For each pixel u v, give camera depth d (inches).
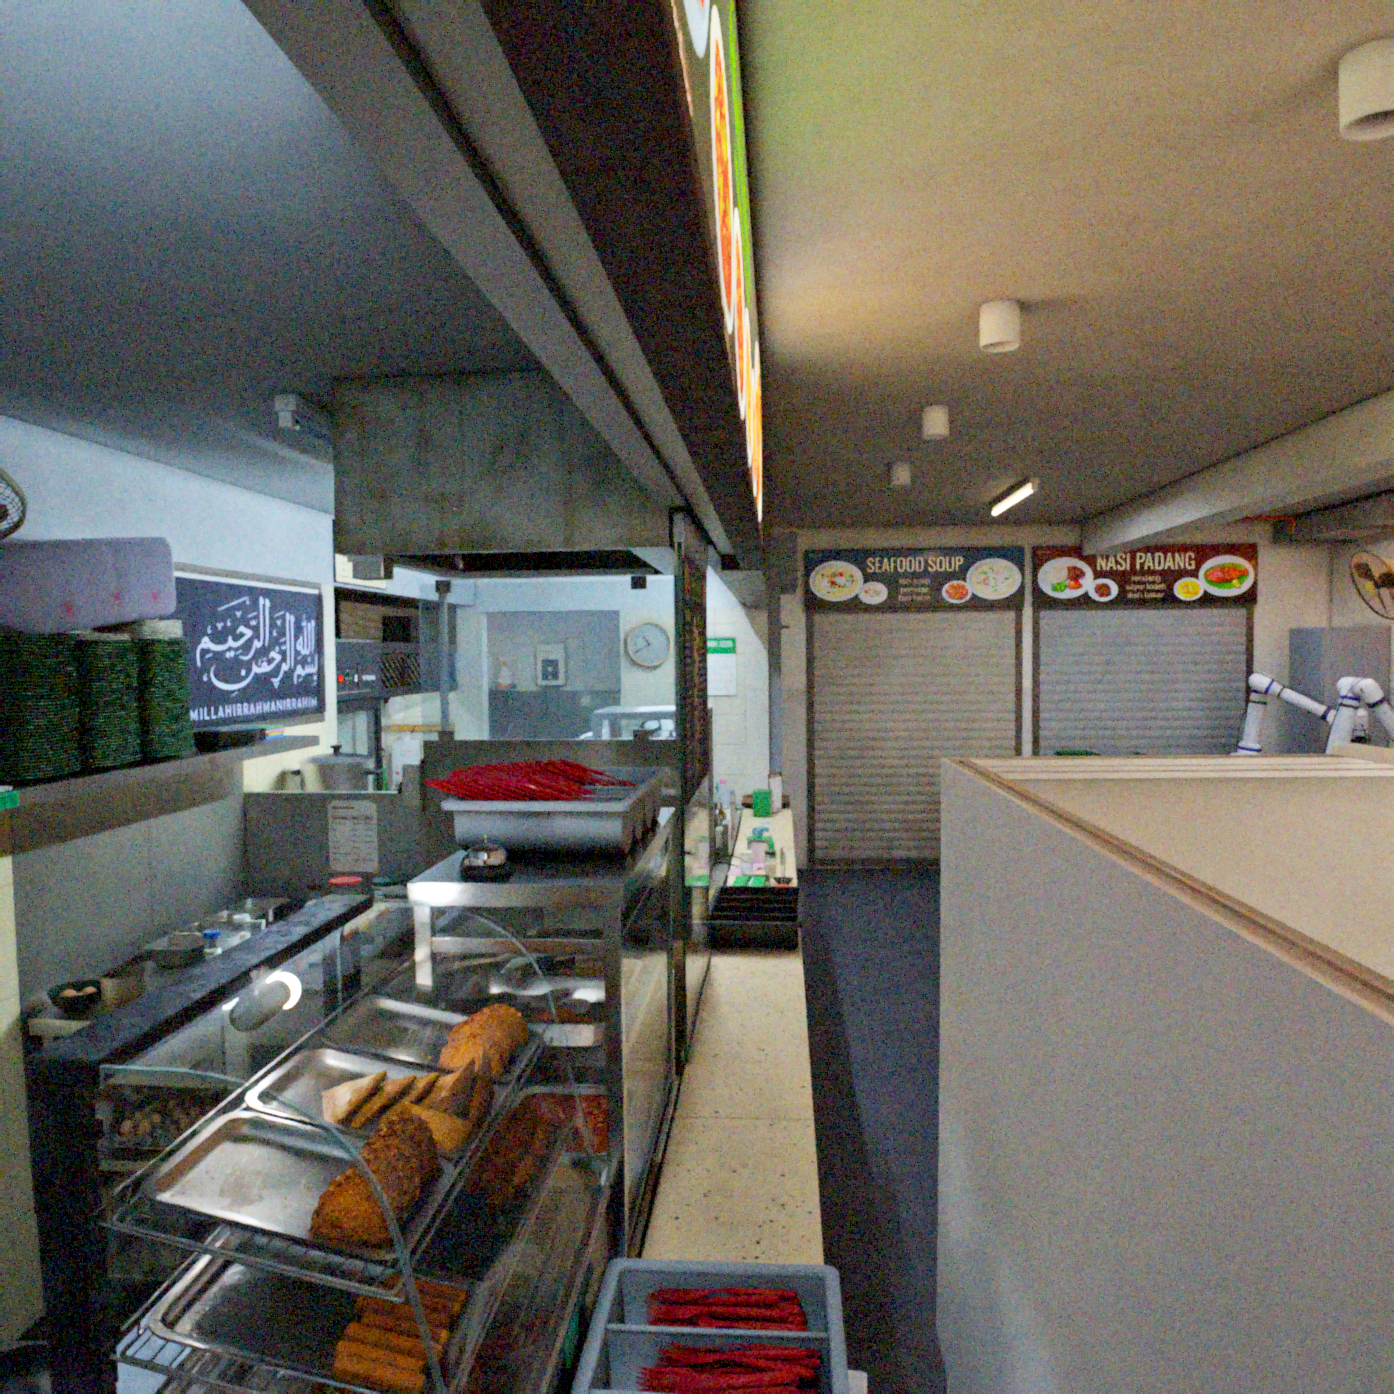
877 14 63.35
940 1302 59.20
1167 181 86.53
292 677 169.53
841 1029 193.00
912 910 281.15
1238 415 175.45
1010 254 103.30
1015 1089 41.67
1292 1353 19.29
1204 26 64.14
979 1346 48.28
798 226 96.27
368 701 203.55
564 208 31.14
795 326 126.48
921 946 246.67
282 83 44.62
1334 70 68.80
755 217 94.15
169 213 57.60
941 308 119.98
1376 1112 16.75
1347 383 153.42
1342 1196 17.71
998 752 332.05
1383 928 57.89
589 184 24.77
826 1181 136.92
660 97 20.82
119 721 105.92
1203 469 229.25
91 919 117.81
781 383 153.64
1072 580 325.16
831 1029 193.09
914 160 83.06
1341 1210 17.73
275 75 43.96
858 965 232.51
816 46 66.86
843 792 336.80
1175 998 25.34
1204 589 321.85
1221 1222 22.57
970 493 263.84
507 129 26.26
